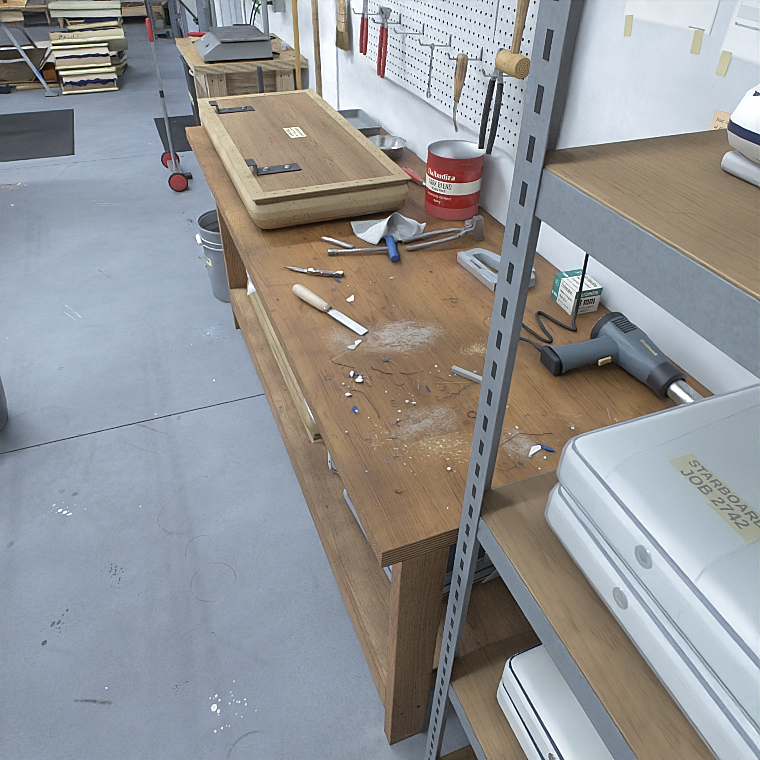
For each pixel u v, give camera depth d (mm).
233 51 2935
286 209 1583
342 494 1774
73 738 1452
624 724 579
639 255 419
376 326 1294
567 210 481
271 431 2276
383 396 1117
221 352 2650
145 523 1940
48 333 2734
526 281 613
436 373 1173
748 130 451
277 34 3500
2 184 4038
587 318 1334
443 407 1097
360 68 2436
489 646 1090
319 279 1442
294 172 1688
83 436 2236
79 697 1525
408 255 1544
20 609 1704
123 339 2710
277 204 1576
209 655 1614
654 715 586
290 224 1623
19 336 2712
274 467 2136
